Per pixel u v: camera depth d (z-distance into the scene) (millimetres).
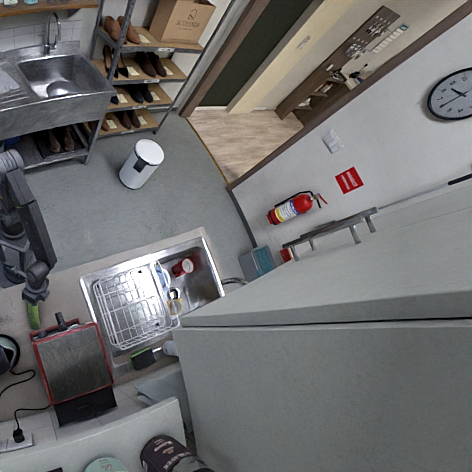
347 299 91
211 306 315
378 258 102
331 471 83
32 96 1245
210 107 2082
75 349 665
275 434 152
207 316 277
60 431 683
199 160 2001
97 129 1596
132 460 327
